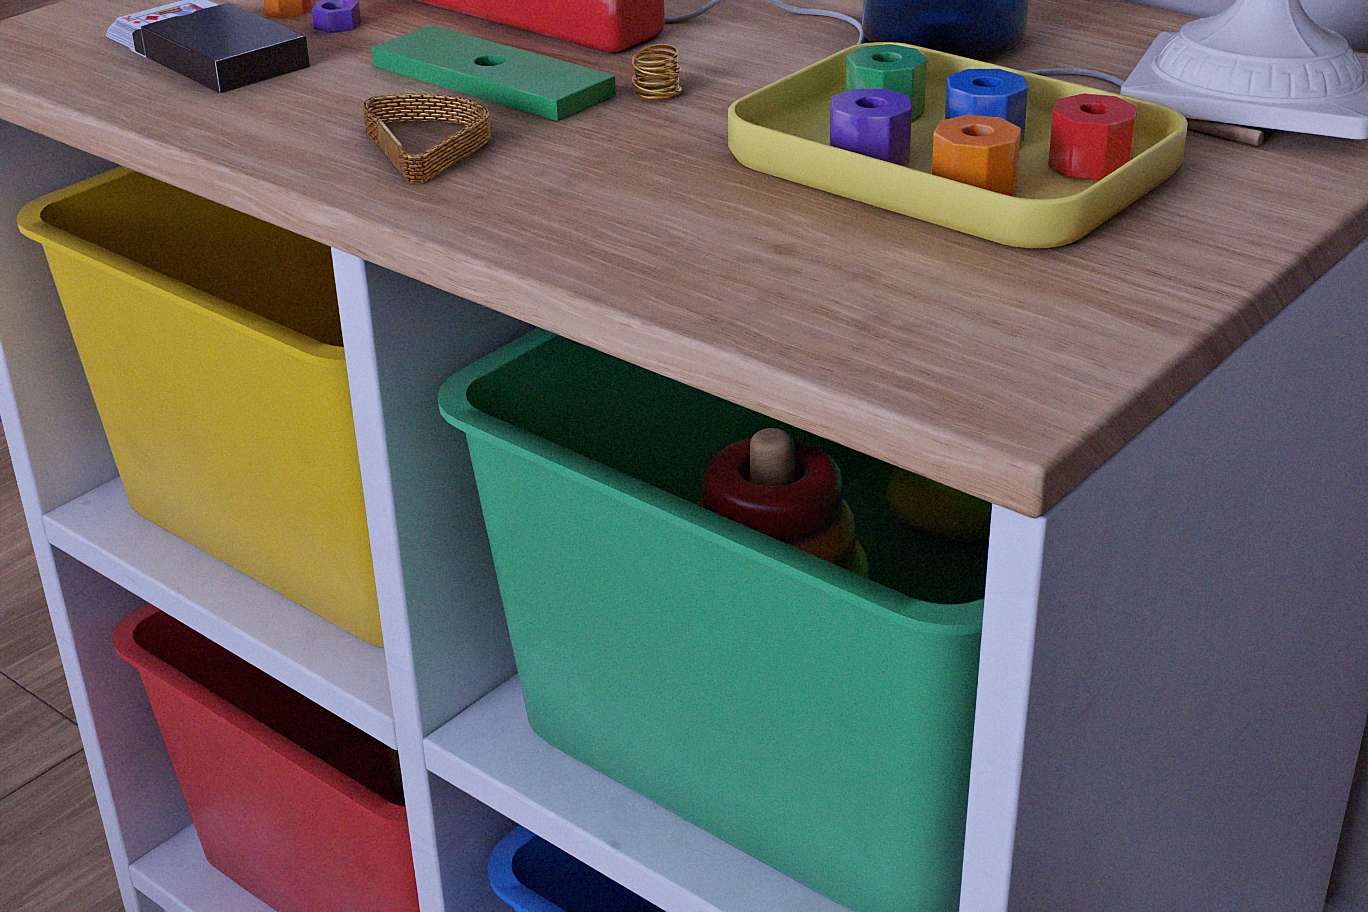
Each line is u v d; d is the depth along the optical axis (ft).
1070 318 1.947
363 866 3.109
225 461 2.845
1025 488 1.715
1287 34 2.358
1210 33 2.398
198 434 2.860
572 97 2.460
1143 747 2.190
